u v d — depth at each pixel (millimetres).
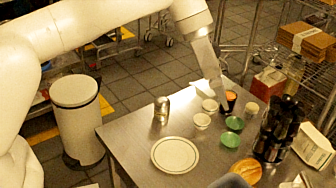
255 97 1341
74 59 2115
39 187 607
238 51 2836
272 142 936
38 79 364
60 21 402
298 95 1884
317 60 1301
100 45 2750
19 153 549
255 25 1254
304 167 990
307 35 1361
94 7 400
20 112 365
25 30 382
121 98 2520
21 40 362
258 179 897
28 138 2031
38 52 399
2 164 466
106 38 2874
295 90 1652
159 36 3592
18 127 378
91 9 402
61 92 1589
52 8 408
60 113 1582
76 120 1607
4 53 325
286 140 940
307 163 987
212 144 1076
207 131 1134
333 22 1979
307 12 4941
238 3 4936
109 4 398
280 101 929
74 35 419
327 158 928
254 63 3185
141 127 1130
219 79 525
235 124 1171
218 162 1003
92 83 1685
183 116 1201
